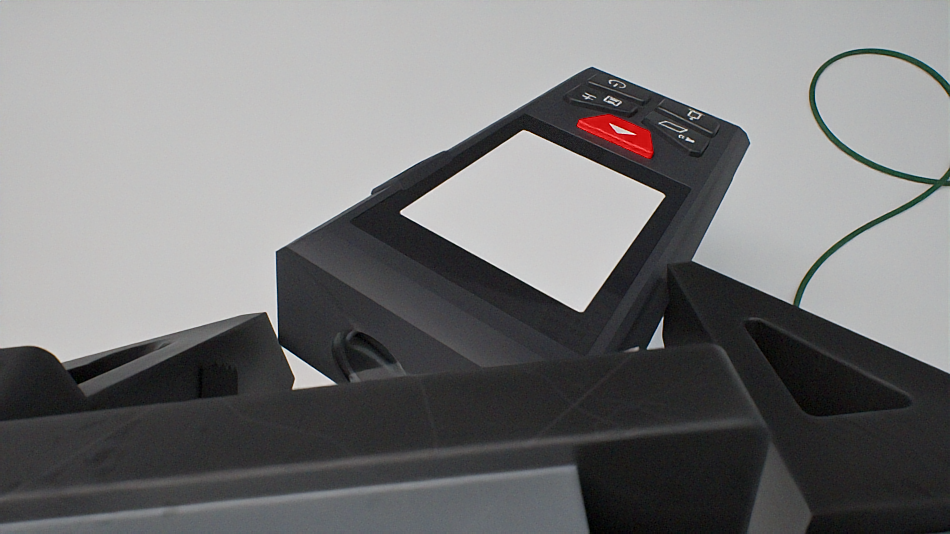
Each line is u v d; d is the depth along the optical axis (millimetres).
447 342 73
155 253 292
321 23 348
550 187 105
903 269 259
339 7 353
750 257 267
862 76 303
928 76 299
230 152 314
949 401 62
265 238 291
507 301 78
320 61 336
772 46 315
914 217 268
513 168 107
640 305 85
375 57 334
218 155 314
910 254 261
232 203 301
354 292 78
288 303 88
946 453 57
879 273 259
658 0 335
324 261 80
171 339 80
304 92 327
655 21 329
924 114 290
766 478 64
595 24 331
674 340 94
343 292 79
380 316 78
